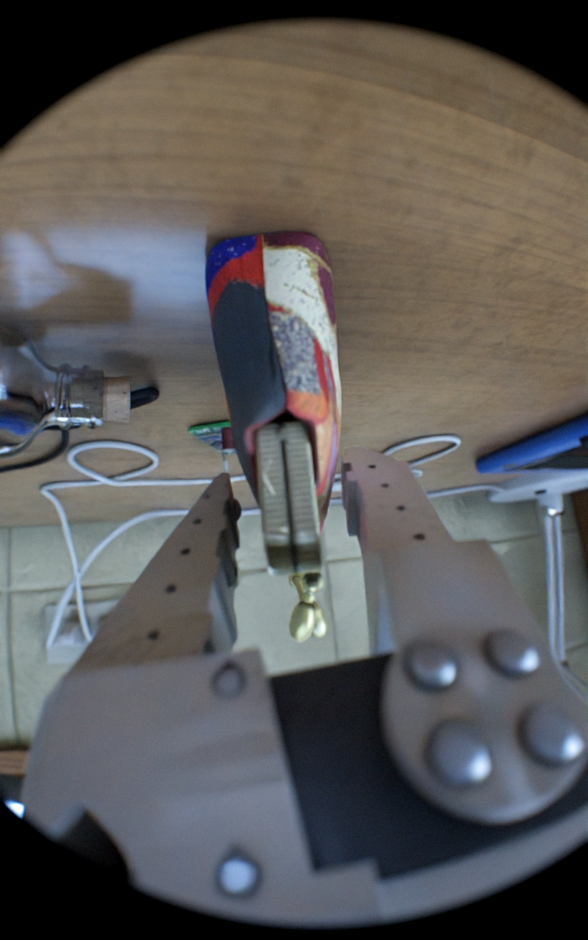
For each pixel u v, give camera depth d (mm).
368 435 258
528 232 98
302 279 86
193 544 80
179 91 57
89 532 480
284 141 69
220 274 88
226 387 91
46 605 445
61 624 441
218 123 64
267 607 519
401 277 113
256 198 82
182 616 63
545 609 640
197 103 60
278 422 174
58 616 348
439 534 76
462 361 170
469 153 75
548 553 545
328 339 93
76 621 444
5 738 392
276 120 65
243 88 58
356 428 241
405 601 51
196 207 82
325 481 90
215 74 55
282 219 88
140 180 73
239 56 52
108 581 473
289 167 75
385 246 100
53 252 86
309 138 69
